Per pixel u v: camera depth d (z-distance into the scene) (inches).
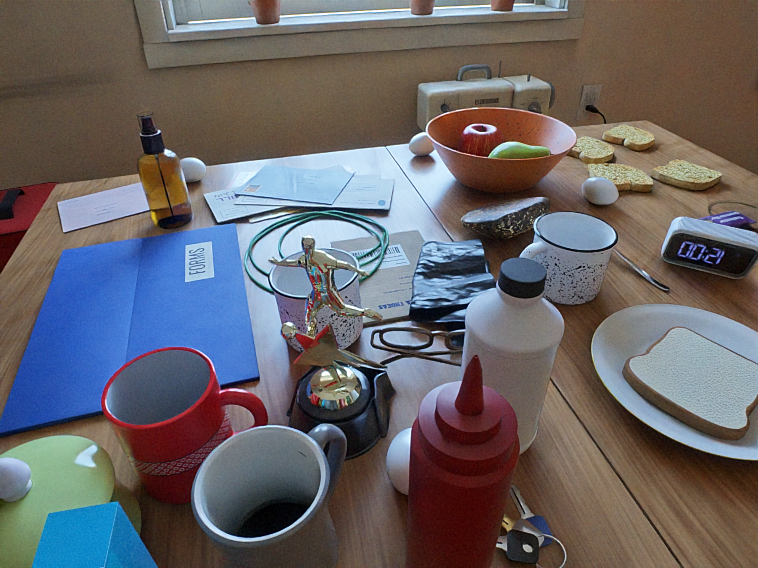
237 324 21.84
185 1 51.00
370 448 16.84
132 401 15.51
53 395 18.59
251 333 21.35
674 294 23.45
